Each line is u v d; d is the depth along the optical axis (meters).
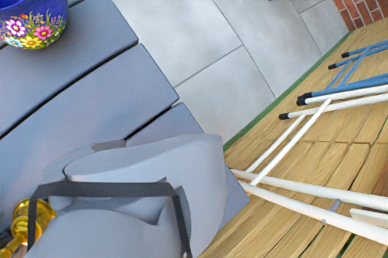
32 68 0.227
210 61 0.935
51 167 0.097
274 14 1.094
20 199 0.218
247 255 0.353
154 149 0.110
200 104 0.914
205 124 0.922
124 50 0.284
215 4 0.951
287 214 0.385
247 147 0.787
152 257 0.059
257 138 0.805
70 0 0.242
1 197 0.208
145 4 0.823
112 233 0.059
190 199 0.117
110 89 0.268
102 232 0.058
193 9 0.906
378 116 0.431
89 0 0.252
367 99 0.428
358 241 0.240
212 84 0.937
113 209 0.076
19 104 0.221
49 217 0.225
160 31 0.849
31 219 0.065
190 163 0.115
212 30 0.941
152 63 0.289
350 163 0.382
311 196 0.389
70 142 0.248
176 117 0.301
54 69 0.239
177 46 0.877
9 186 0.213
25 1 0.129
